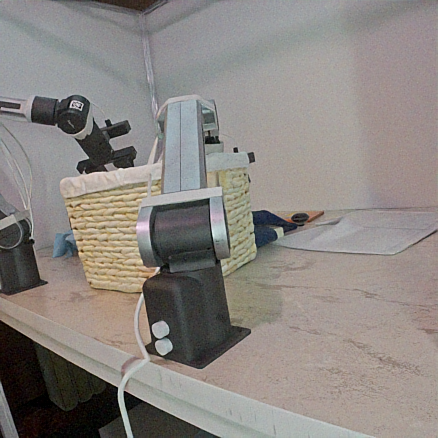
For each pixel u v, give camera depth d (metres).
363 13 1.014
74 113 0.730
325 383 0.302
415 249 0.637
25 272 0.750
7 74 1.181
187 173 0.444
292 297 0.514
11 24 1.183
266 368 0.343
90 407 1.791
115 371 0.464
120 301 0.601
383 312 0.416
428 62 0.932
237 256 0.689
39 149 1.274
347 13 1.045
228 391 0.316
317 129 1.195
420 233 0.723
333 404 0.273
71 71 1.362
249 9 1.259
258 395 0.302
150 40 1.609
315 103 1.180
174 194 0.422
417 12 0.919
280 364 0.346
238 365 0.356
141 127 1.615
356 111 1.098
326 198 1.223
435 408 0.243
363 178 1.127
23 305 0.639
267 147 1.333
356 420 0.249
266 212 0.961
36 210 1.265
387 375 0.295
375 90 1.046
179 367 0.368
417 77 0.960
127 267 0.613
